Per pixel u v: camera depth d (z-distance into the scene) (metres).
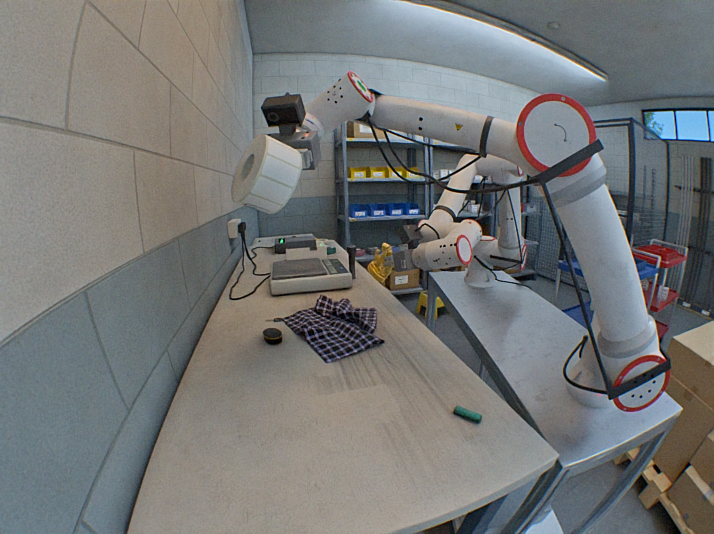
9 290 0.147
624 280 0.297
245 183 0.358
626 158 3.032
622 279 0.299
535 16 1.601
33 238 0.186
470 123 0.491
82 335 0.258
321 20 2.075
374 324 0.782
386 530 0.247
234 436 0.400
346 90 0.495
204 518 0.247
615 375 0.317
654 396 0.267
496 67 2.887
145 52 0.398
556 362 0.616
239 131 1.832
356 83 0.497
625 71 1.919
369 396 0.504
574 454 0.340
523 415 0.495
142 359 0.406
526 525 0.387
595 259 0.323
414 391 0.509
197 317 0.754
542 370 0.597
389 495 0.298
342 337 0.721
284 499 0.293
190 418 0.429
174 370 0.533
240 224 1.381
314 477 0.332
